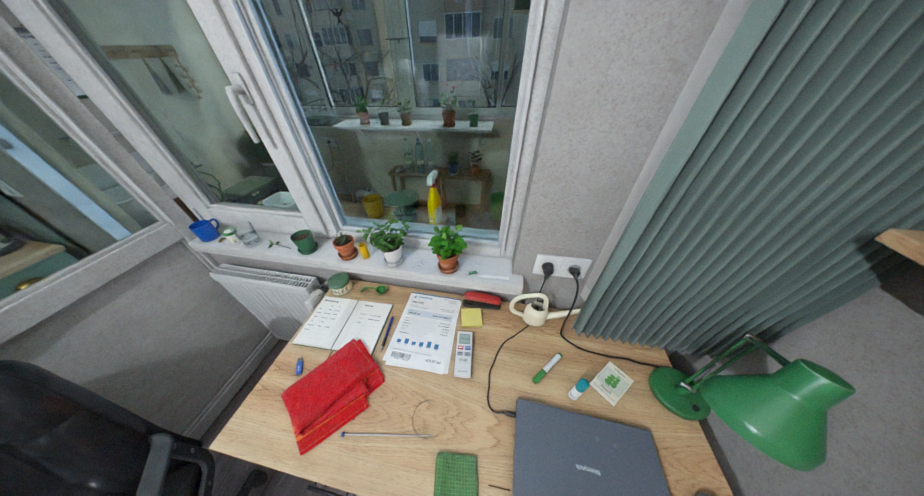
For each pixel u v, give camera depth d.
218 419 1.320
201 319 1.213
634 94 0.456
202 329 1.222
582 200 0.617
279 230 1.075
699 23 0.383
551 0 0.452
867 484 0.460
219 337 1.306
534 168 0.594
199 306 1.198
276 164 0.813
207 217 1.088
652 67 0.427
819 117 0.321
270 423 0.647
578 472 0.538
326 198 0.903
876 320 0.473
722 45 0.393
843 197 0.380
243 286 1.120
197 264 1.169
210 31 0.585
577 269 0.756
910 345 0.432
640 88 0.449
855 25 0.275
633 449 0.565
